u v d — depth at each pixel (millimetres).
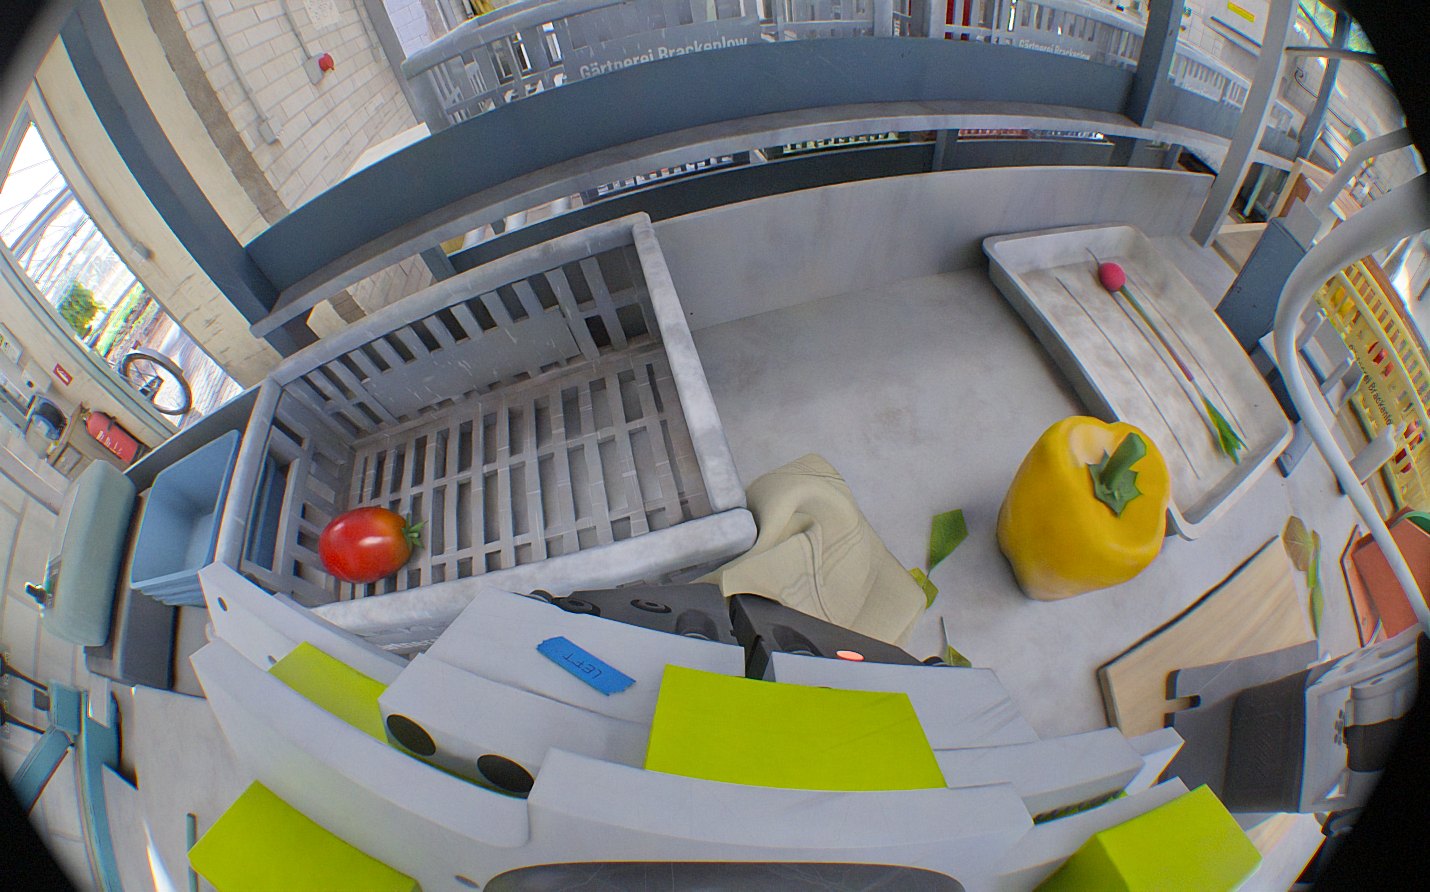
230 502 188
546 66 286
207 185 870
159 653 223
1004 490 253
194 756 128
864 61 284
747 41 298
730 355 341
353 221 294
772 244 307
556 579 145
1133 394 265
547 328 297
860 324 340
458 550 273
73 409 1064
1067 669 186
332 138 1263
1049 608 208
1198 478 216
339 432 312
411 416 325
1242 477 184
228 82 663
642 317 337
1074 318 313
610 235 252
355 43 1354
